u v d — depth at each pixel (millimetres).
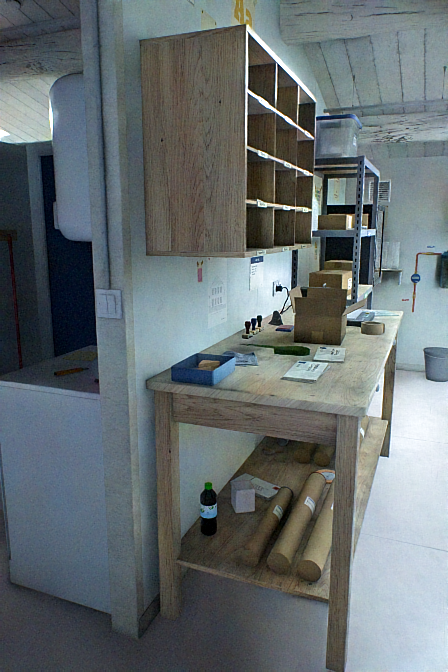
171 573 1824
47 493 1877
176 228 1574
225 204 1501
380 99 3742
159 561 1834
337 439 1501
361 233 3189
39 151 3833
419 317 4981
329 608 1616
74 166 1718
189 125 1496
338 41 3100
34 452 1862
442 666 1673
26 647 1748
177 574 1849
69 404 1759
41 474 1870
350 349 2113
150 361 1715
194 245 1562
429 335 4979
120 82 1430
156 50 1490
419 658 1704
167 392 1686
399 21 2556
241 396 1567
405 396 4341
